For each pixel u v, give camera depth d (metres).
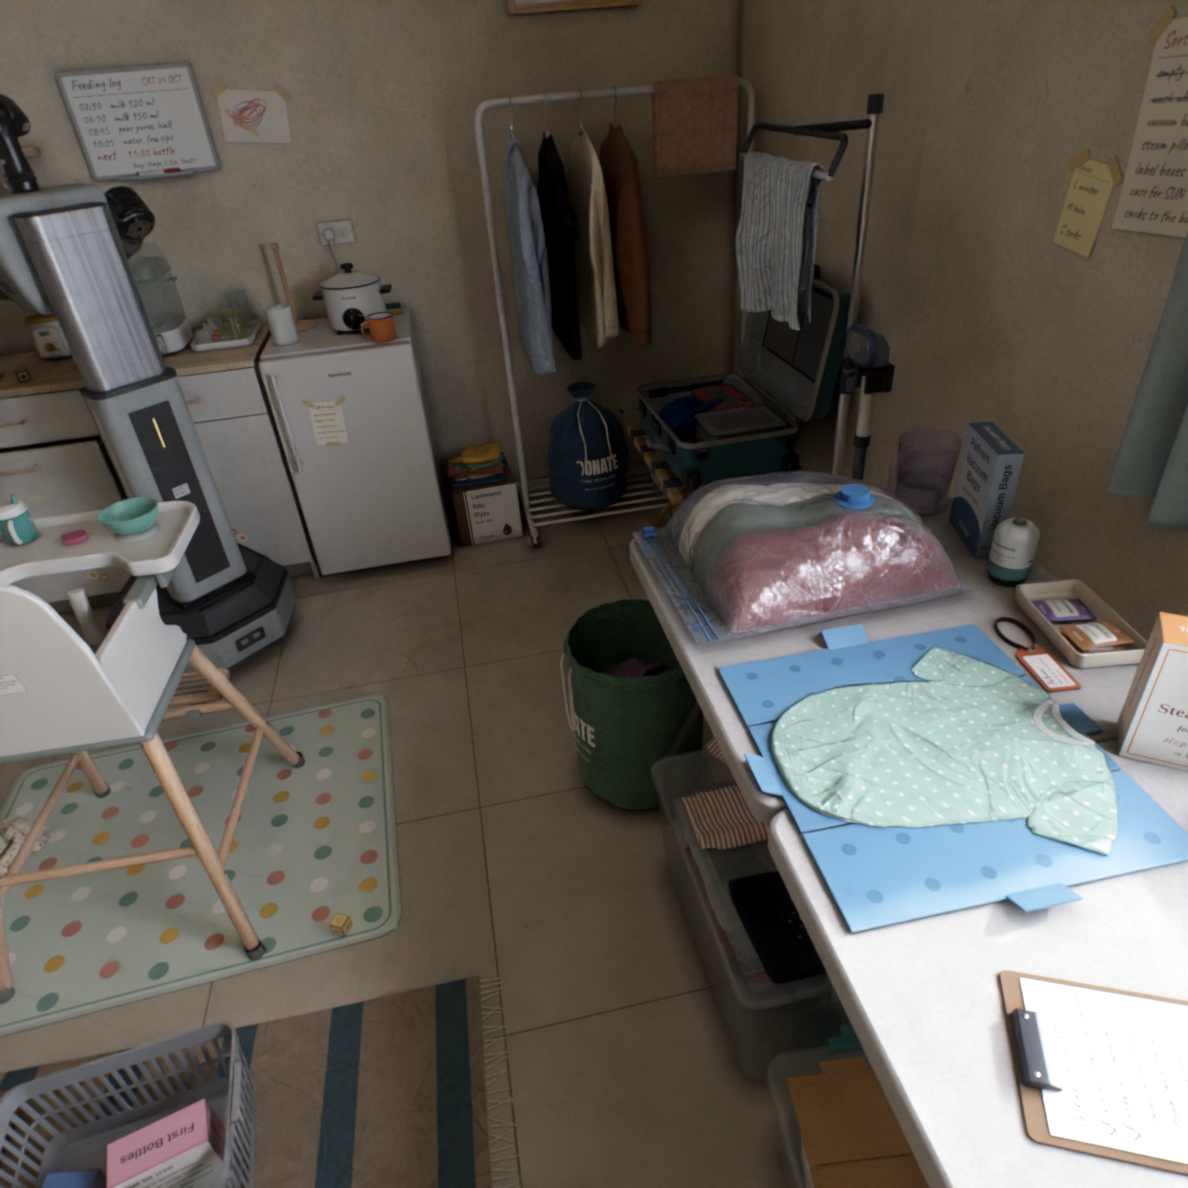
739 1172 1.359
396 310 2.957
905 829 0.996
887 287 2.154
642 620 2.060
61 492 2.660
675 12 2.734
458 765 2.205
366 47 2.618
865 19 2.048
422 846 1.981
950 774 1.059
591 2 2.656
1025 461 1.737
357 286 2.696
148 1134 1.303
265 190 2.773
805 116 2.441
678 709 1.855
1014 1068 0.765
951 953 0.865
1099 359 1.493
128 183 2.685
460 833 2.007
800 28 2.381
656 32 2.753
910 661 1.262
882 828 0.999
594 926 1.765
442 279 3.036
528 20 2.665
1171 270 1.317
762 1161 1.370
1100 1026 0.787
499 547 3.197
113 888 1.937
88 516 1.885
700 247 3.160
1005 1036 0.790
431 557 3.076
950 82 1.770
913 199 1.975
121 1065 1.412
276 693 2.522
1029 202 1.600
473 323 3.143
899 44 1.927
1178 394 1.190
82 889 1.941
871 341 1.743
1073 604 1.338
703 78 2.579
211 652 2.503
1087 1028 0.786
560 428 3.053
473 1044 1.565
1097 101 1.403
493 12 2.635
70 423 2.604
